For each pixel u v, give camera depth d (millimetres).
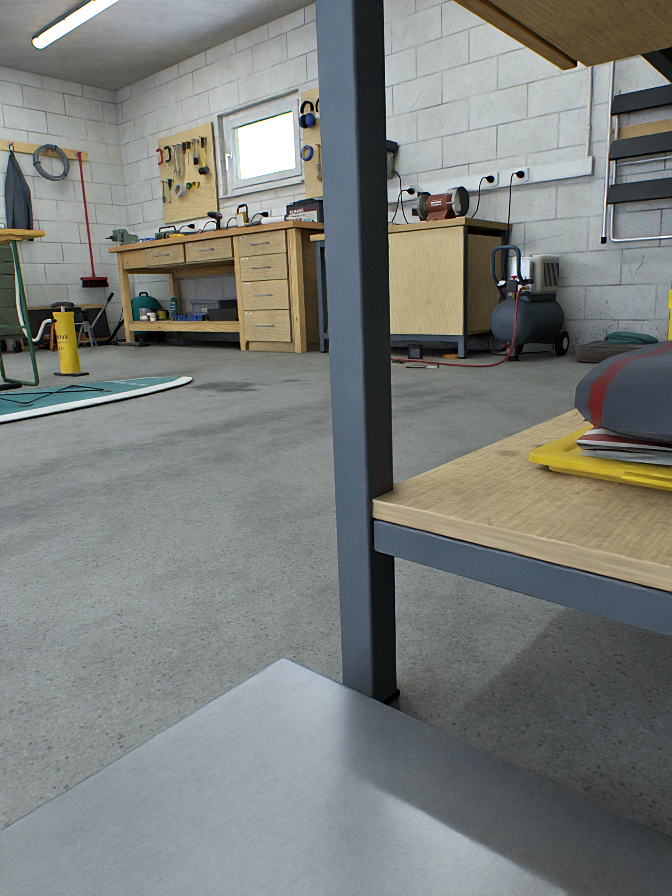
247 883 345
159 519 1168
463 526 499
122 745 572
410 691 638
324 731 468
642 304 3549
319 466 1494
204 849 368
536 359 3579
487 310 3921
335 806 397
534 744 556
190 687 657
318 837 374
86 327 5751
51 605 846
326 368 3487
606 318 3693
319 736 463
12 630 783
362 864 355
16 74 5625
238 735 467
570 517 495
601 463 574
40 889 345
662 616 410
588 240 3670
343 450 558
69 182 6120
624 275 3581
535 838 367
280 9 4660
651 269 3482
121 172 6517
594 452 605
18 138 5711
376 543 562
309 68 4721
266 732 469
